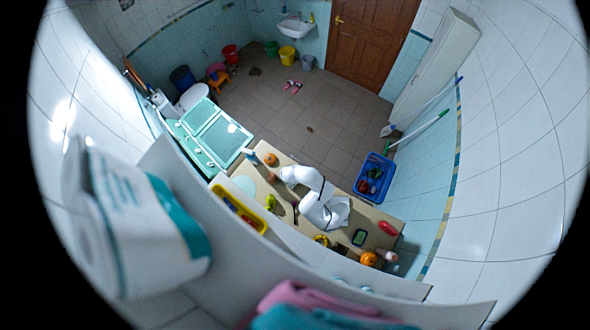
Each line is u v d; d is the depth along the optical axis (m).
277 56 3.064
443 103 1.259
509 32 0.447
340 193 0.982
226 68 2.855
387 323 0.071
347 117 2.332
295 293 0.125
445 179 0.735
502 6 0.493
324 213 0.875
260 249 0.186
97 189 0.052
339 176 1.852
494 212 0.275
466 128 0.754
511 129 0.366
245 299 0.127
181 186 0.227
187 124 1.252
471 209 0.408
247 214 0.479
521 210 0.156
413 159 1.369
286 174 0.699
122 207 0.072
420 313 0.089
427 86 1.490
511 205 0.213
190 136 1.179
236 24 2.781
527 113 0.282
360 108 2.430
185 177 0.238
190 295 0.105
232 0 2.388
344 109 2.410
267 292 0.142
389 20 1.656
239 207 0.490
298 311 0.090
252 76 2.738
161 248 0.082
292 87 2.617
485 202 0.351
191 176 0.241
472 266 0.200
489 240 0.216
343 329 0.065
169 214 0.145
